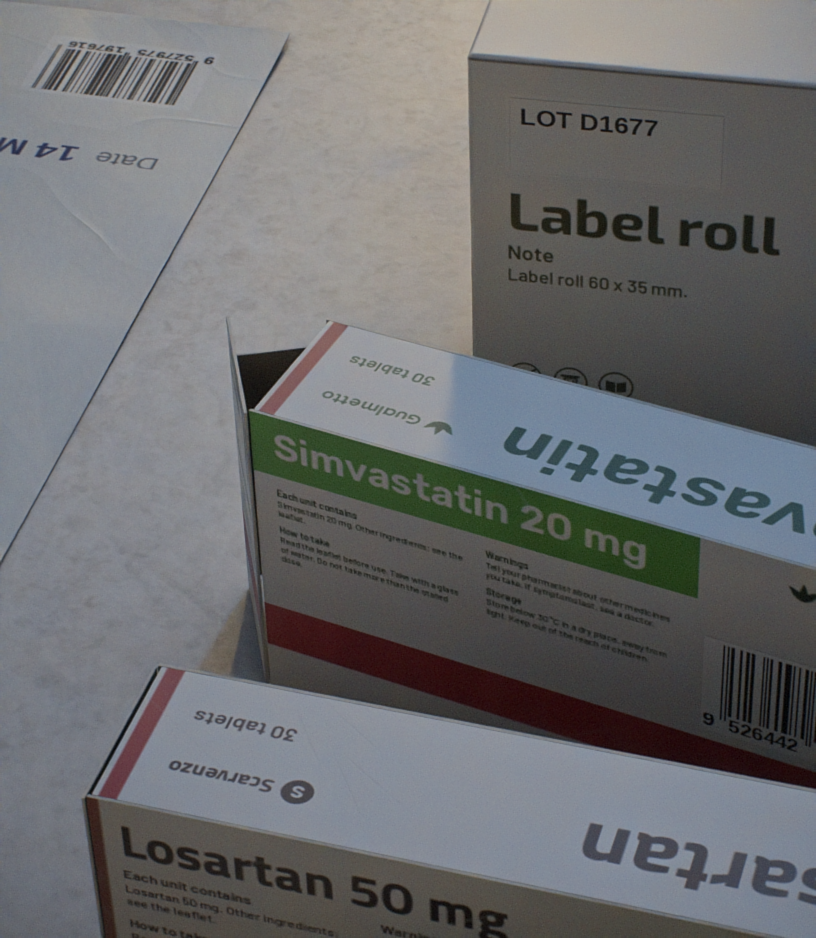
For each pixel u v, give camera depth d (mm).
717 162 428
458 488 378
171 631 430
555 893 315
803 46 425
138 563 443
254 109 550
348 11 579
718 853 320
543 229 442
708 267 440
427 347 398
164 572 441
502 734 336
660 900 314
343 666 409
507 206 441
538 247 445
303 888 328
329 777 331
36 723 415
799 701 372
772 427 457
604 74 423
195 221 519
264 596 408
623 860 319
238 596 436
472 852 321
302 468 389
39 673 423
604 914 315
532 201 440
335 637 407
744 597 366
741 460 376
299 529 397
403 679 405
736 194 431
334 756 334
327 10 580
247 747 335
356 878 324
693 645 375
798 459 376
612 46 427
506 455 378
